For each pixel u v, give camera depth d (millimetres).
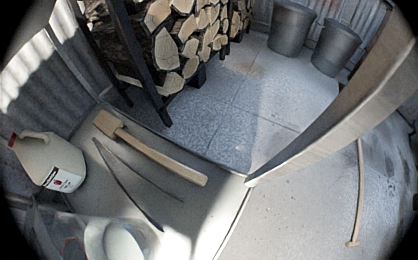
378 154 468
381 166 420
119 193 299
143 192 307
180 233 255
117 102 712
